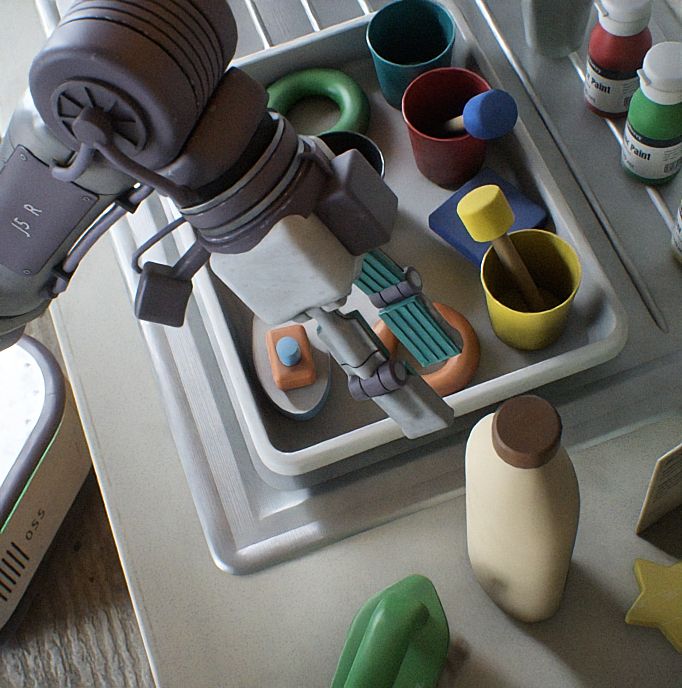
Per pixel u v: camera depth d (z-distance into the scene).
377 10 1.069
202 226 0.559
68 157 0.554
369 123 1.007
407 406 0.616
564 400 0.879
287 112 1.010
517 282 0.869
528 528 0.664
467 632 0.813
